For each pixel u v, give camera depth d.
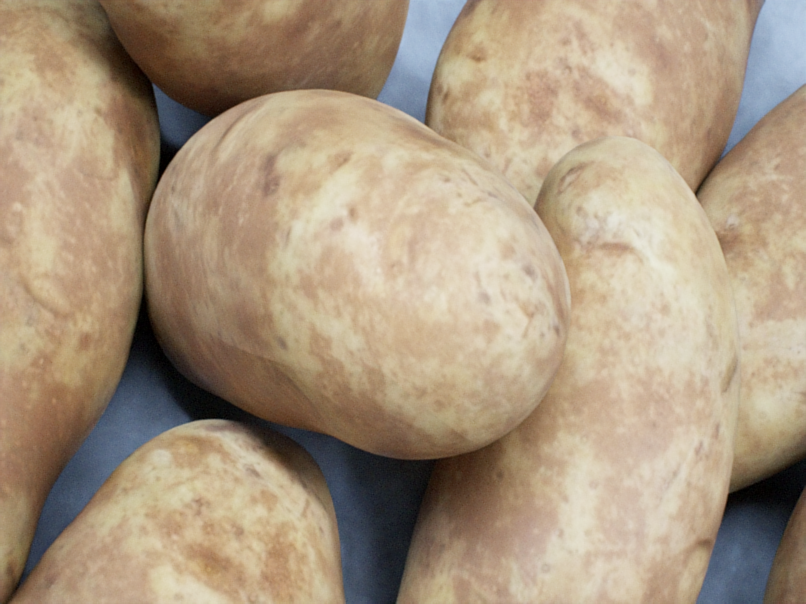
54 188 0.337
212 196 0.318
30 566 0.362
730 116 0.392
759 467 0.369
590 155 0.340
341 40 0.350
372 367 0.296
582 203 0.334
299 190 0.302
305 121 0.313
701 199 0.387
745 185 0.378
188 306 0.331
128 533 0.323
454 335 0.292
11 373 0.326
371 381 0.297
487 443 0.310
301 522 0.334
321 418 0.314
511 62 0.370
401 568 0.378
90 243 0.340
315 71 0.353
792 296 0.361
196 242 0.322
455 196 0.297
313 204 0.299
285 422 0.336
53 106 0.341
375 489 0.382
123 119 0.352
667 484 0.323
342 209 0.297
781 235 0.366
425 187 0.298
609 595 0.321
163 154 0.397
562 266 0.309
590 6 0.371
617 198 0.332
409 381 0.295
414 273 0.293
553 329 0.300
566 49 0.369
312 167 0.303
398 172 0.300
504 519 0.327
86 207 0.340
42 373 0.330
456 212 0.296
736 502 0.398
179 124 0.400
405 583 0.345
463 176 0.301
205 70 0.339
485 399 0.298
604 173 0.335
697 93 0.379
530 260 0.297
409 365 0.294
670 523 0.324
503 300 0.292
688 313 0.327
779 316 0.360
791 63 0.438
